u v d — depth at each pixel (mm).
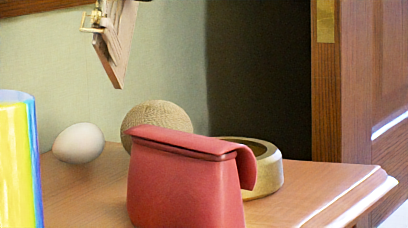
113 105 1179
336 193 799
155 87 1275
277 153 814
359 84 1120
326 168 882
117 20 728
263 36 1611
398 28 1262
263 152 853
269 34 1635
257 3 1577
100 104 1151
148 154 696
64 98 1080
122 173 890
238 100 1531
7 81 983
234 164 655
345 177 848
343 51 1061
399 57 1276
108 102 1167
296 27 1754
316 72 1076
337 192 802
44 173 900
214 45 1435
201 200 651
